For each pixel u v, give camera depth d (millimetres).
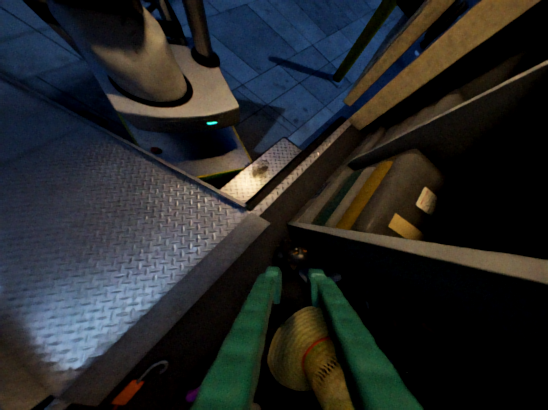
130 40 249
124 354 288
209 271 352
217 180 767
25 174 434
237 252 377
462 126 249
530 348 584
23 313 301
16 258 342
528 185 279
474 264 83
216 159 668
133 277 331
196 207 402
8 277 326
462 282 114
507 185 297
